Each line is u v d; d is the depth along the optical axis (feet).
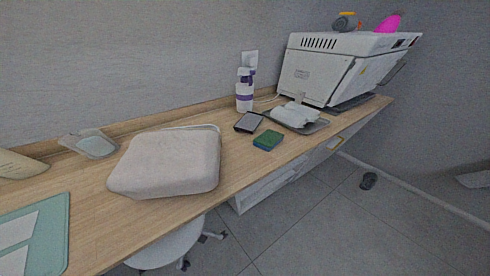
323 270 2.575
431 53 2.340
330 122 1.743
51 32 0.920
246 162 1.304
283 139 1.570
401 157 3.517
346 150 4.563
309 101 2.131
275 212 3.376
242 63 1.832
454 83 2.338
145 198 0.946
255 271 2.563
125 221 0.909
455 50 2.165
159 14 1.127
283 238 2.962
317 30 2.161
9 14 0.805
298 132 1.627
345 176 4.188
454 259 2.700
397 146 3.448
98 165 1.274
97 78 1.199
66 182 1.135
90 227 0.882
